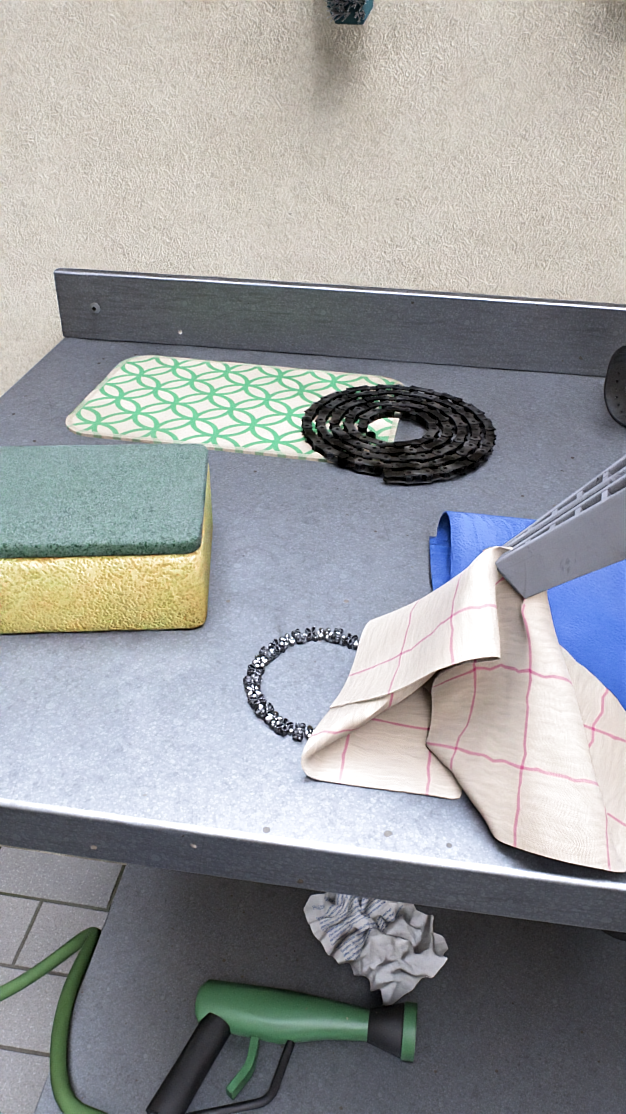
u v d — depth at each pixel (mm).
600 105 627
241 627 429
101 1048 852
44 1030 1078
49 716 376
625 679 393
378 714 347
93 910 1218
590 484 315
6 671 399
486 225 687
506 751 326
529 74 622
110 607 414
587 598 434
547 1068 844
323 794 343
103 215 727
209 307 717
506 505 531
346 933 959
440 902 331
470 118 644
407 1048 821
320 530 504
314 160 678
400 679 336
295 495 536
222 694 389
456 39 616
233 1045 857
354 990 907
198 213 715
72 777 348
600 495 301
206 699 387
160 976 915
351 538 497
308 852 325
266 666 405
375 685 349
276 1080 807
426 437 587
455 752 345
